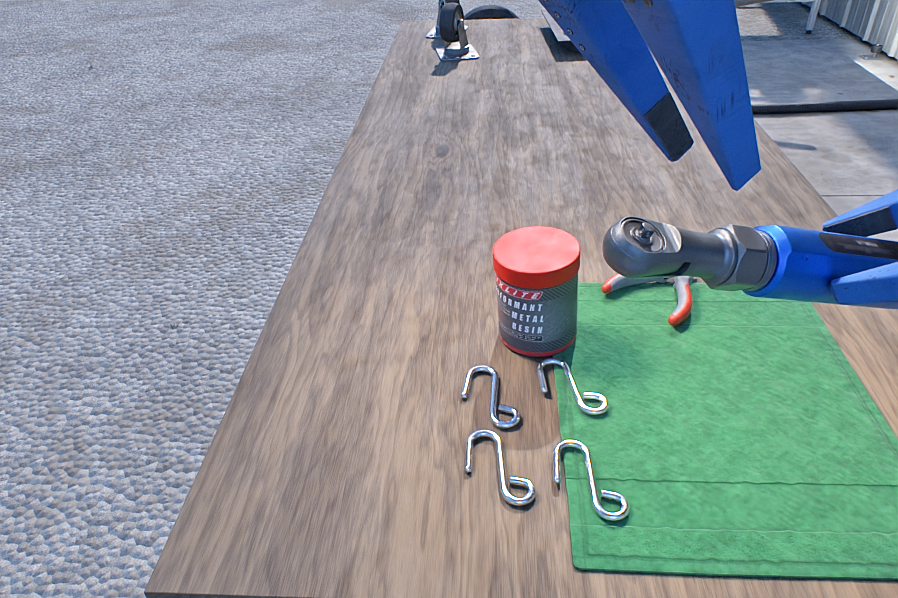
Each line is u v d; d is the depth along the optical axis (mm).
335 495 492
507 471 504
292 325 662
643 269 358
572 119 1082
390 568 442
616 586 426
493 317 660
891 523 453
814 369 580
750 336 619
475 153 986
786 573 427
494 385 572
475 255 755
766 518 460
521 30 1544
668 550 443
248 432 547
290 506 486
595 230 791
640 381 575
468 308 674
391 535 463
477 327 648
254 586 435
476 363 606
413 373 598
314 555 452
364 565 445
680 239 363
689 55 252
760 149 961
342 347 631
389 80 1280
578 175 913
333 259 760
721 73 266
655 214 817
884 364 585
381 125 1091
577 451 515
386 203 867
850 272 392
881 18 3649
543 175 917
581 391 568
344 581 436
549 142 1009
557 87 1211
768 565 432
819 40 3938
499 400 566
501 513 474
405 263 747
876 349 601
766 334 620
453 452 521
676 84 280
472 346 625
